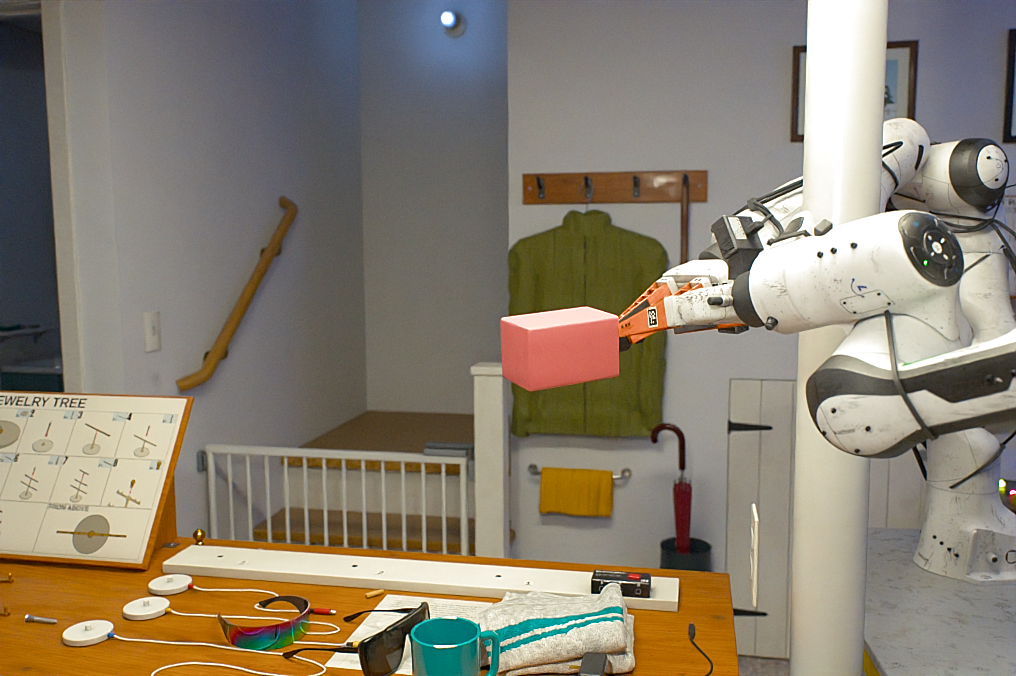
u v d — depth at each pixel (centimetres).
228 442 298.0
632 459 300.3
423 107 403.5
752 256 93.9
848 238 78.8
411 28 400.7
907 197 146.9
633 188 288.5
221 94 290.1
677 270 121.5
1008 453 276.6
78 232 240.4
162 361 260.3
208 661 117.1
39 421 164.9
